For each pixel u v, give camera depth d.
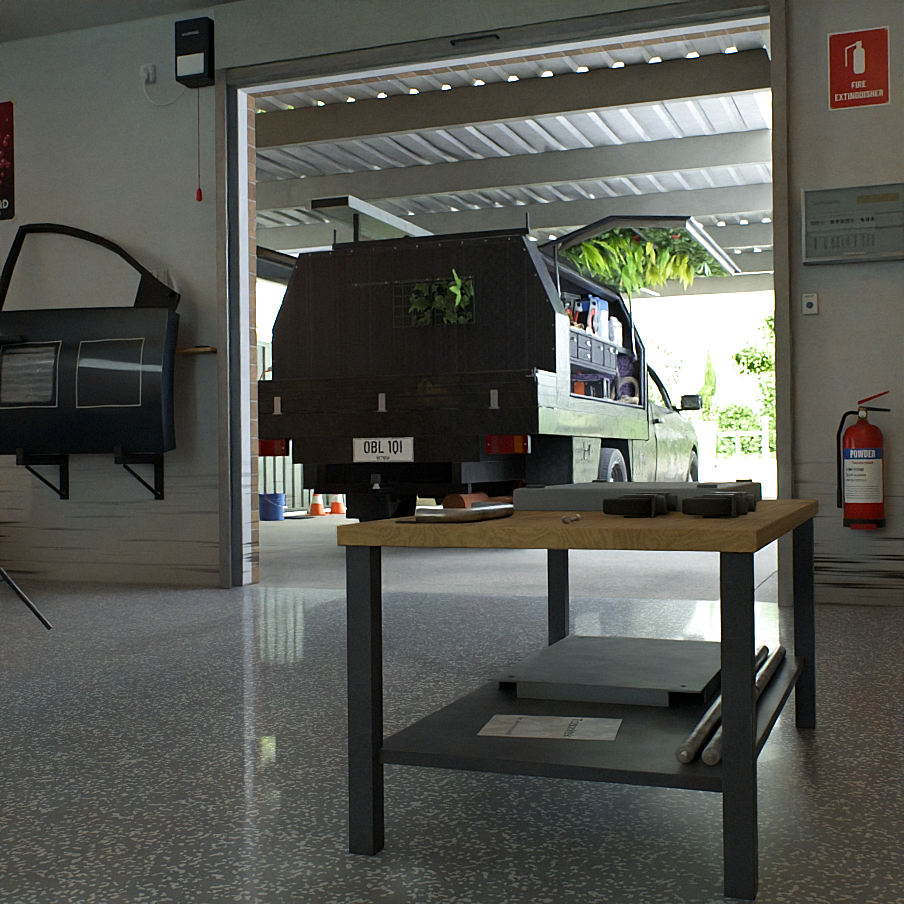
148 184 5.735
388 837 1.829
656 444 9.613
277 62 5.400
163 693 2.993
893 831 1.830
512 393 6.571
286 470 12.662
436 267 7.141
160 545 5.704
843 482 4.500
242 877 1.660
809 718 2.526
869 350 4.577
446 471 8.877
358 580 1.752
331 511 13.034
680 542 1.576
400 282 7.218
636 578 5.709
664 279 8.143
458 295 6.980
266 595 5.163
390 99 6.616
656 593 5.070
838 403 4.616
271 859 1.734
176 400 5.675
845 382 4.607
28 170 5.987
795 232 4.675
